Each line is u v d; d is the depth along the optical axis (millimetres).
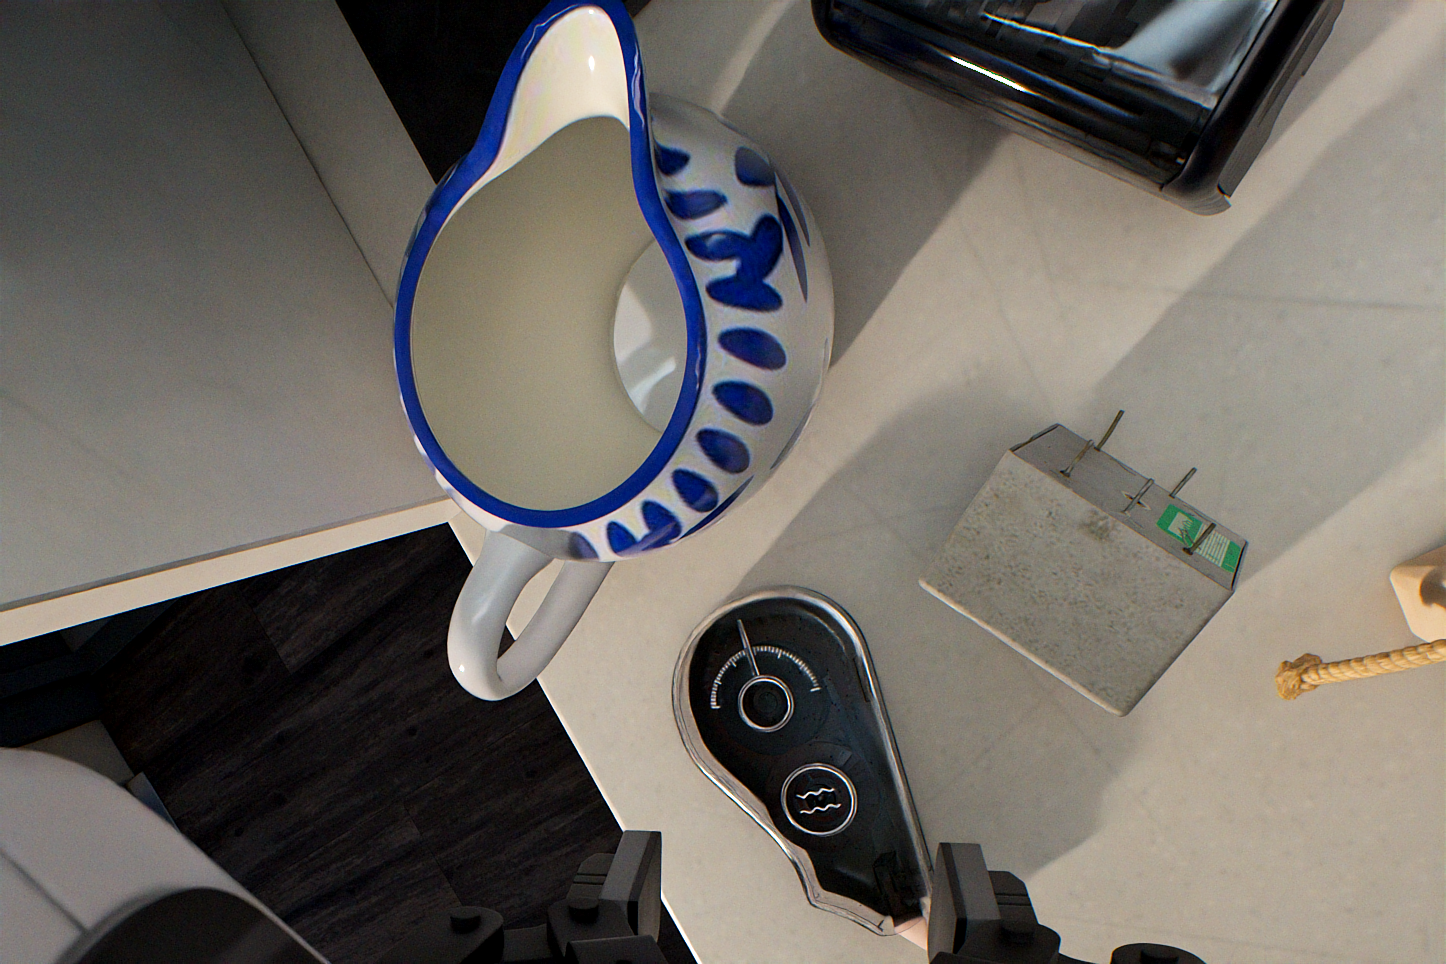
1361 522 258
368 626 1428
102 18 292
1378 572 260
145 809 66
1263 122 195
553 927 207
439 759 1451
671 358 304
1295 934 293
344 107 326
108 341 258
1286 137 241
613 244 289
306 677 1498
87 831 62
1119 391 269
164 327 271
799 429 252
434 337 271
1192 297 257
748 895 357
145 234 277
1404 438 250
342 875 1590
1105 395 271
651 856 235
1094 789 302
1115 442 273
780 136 281
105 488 244
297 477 286
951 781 318
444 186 229
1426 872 276
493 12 288
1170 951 186
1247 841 291
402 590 1388
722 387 226
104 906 59
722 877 359
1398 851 277
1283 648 273
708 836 356
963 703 309
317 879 1613
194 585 271
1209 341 259
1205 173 185
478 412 286
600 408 304
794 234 229
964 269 274
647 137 203
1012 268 270
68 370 247
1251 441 262
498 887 1481
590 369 303
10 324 240
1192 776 291
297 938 67
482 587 260
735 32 278
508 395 293
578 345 300
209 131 307
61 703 1628
